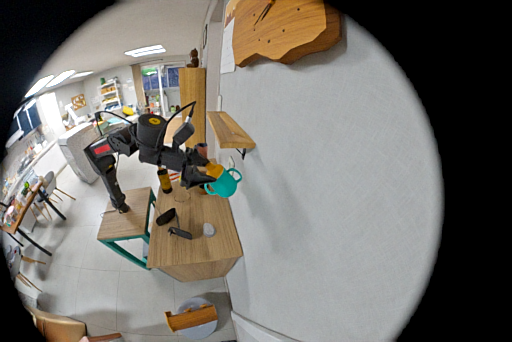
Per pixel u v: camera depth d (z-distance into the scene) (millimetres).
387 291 52
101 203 1582
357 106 78
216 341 753
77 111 2612
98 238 534
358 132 87
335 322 105
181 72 1073
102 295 844
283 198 241
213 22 637
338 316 104
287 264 236
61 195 1597
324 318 126
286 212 235
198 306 878
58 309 523
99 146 288
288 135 202
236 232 585
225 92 541
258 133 306
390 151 58
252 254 426
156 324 793
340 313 103
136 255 1182
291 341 176
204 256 502
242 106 376
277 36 103
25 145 883
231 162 550
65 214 1356
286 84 172
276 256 277
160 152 280
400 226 53
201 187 749
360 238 98
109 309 777
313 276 166
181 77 1116
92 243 1174
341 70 75
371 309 62
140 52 1886
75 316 585
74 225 1274
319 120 134
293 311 203
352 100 81
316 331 133
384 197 71
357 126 86
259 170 328
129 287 963
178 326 689
